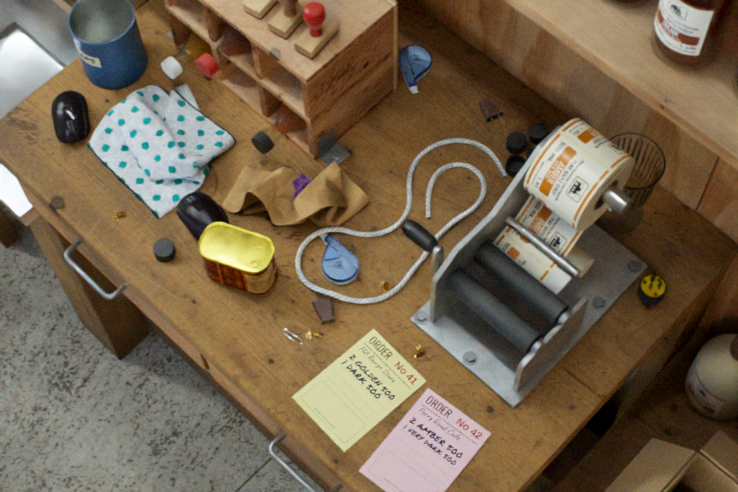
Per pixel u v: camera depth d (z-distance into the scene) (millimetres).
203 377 2616
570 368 1703
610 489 1726
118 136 1886
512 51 1882
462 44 1954
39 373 2691
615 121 1806
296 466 2582
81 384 2677
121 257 1800
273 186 1794
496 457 1649
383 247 1796
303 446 1685
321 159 1865
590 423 2605
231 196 1836
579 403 1680
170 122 1884
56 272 2490
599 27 1398
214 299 1765
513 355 1705
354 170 1855
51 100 1929
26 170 1872
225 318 1752
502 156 1859
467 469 1643
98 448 2610
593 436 2437
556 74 1836
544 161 1565
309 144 1833
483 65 1935
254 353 1726
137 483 2573
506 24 1842
